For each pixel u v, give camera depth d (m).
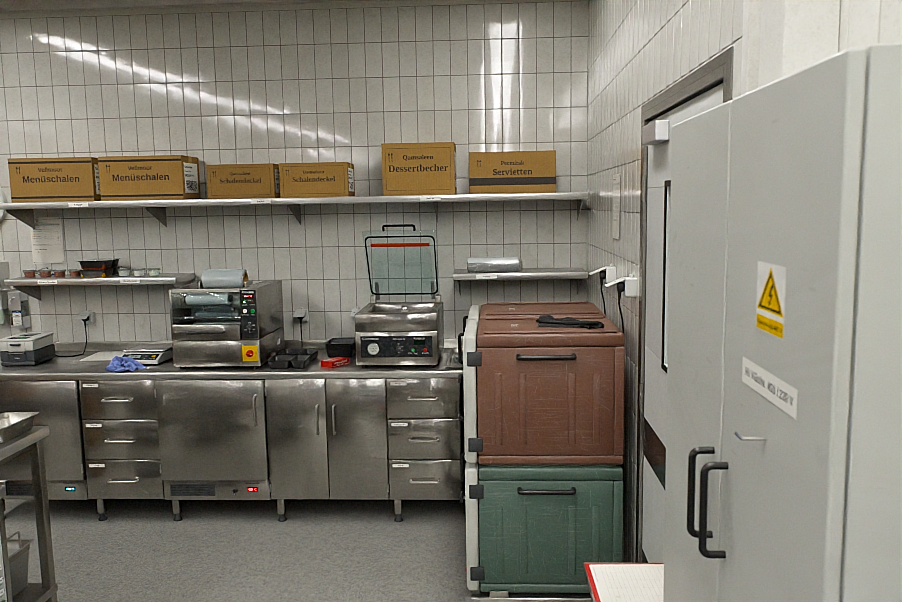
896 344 0.786
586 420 3.176
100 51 4.838
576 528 3.238
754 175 1.031
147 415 4.418
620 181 3.512
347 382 4.333
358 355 4.352
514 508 3.241
